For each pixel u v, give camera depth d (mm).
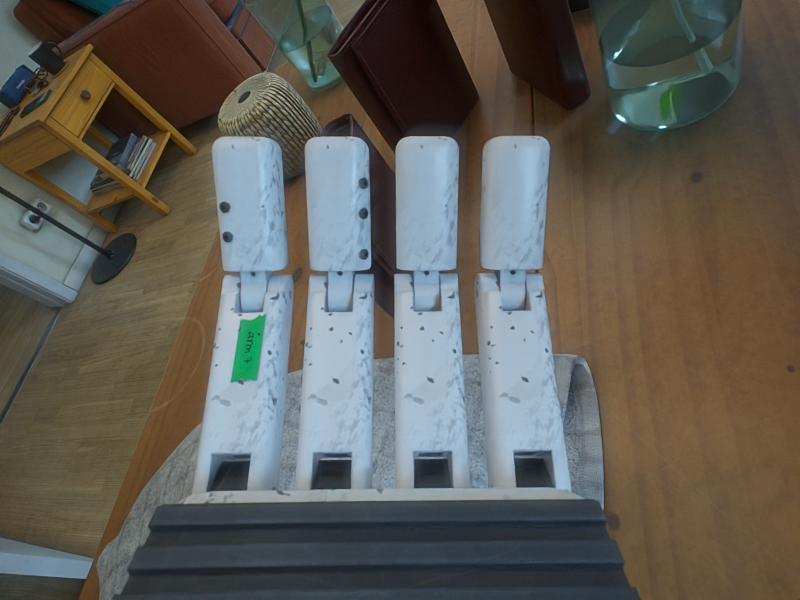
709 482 201
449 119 374
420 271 116
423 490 89
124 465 1569
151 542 78
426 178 108
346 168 108
